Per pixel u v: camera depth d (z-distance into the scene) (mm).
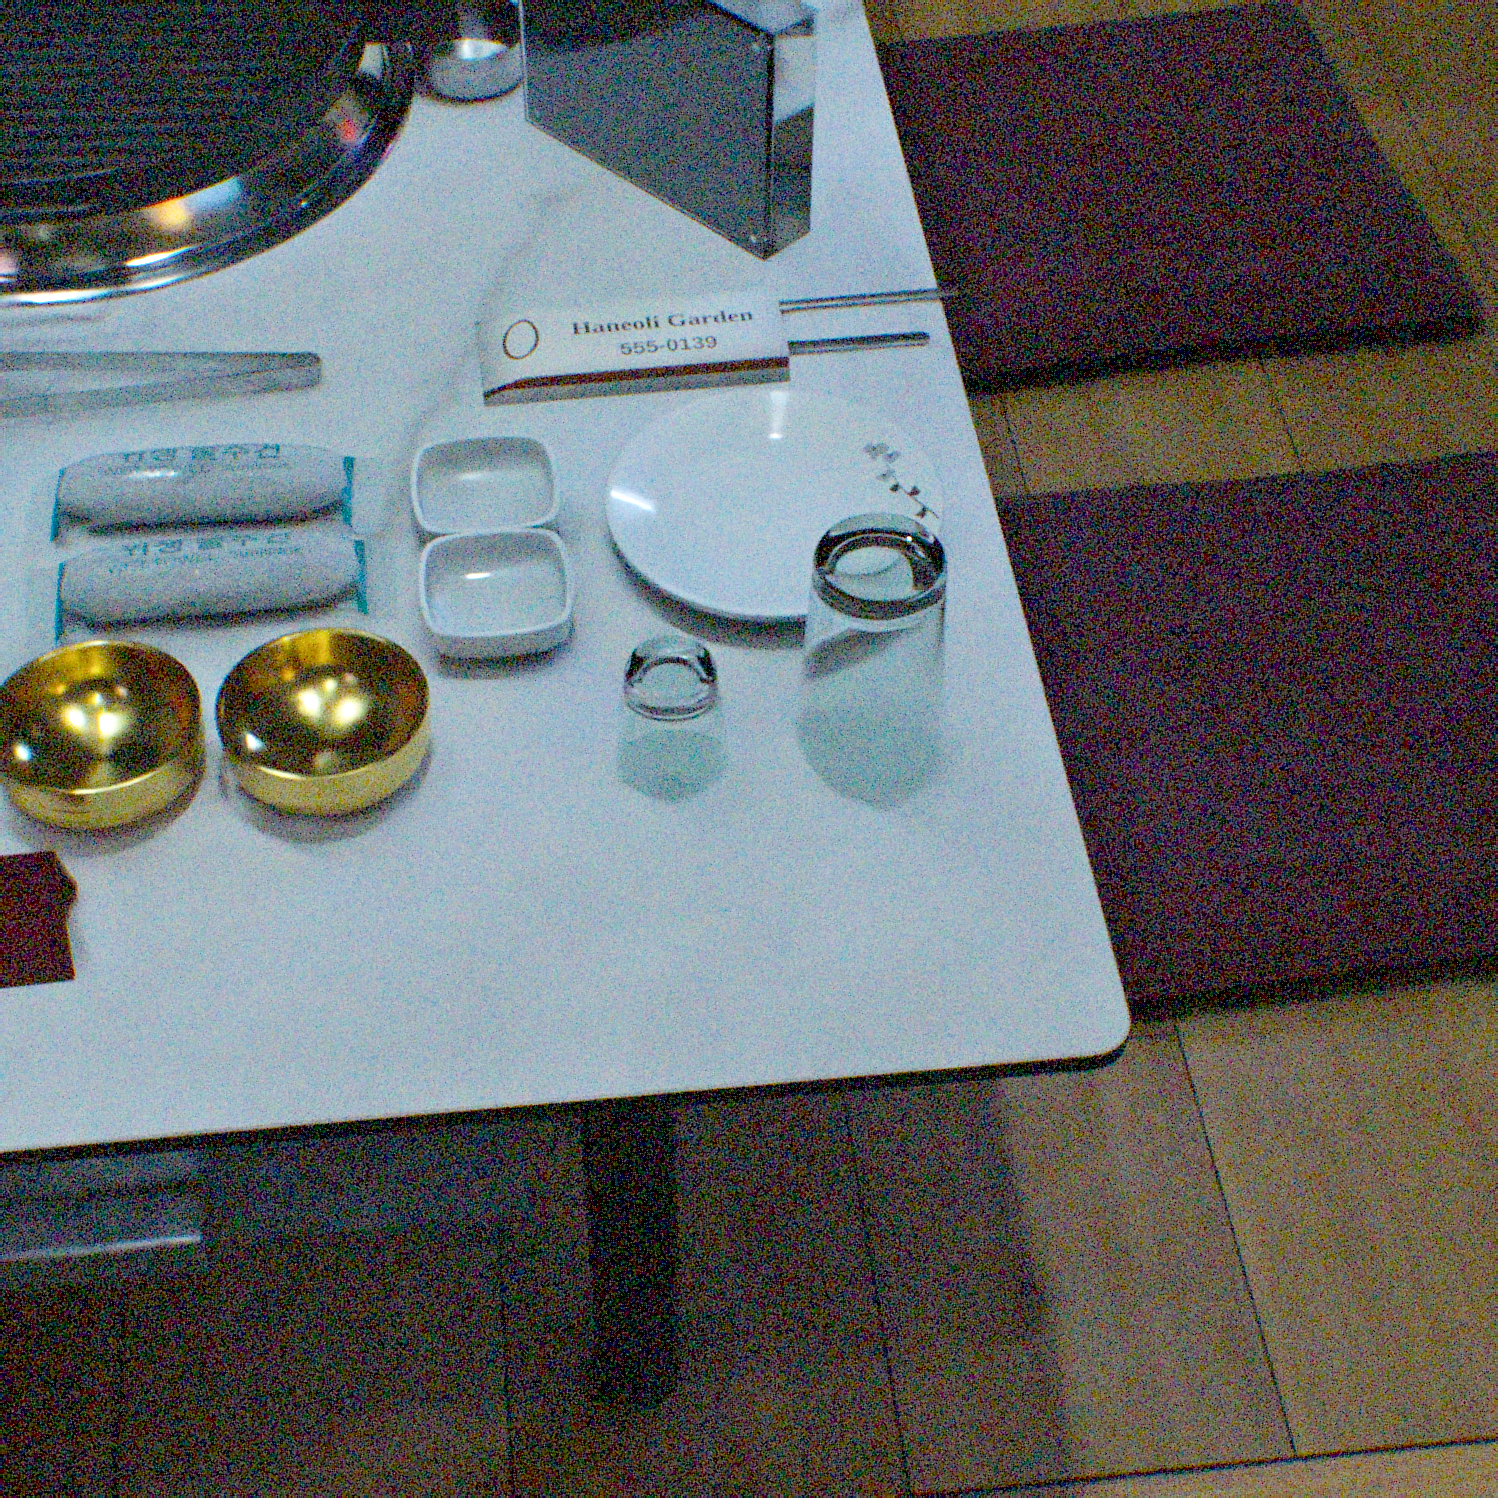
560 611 1152
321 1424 1280
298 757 1097
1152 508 1676
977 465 1236
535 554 1174
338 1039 1006
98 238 1318
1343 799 1505
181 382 1252
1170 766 1520
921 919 1049
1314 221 1883
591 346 1271
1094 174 1925
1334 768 1522
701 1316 1322
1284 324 1834
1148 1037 1443
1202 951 1445
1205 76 2011
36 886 1008
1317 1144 1396
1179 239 1868
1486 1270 1345
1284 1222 1363
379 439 1245
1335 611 1613
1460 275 1877
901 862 1069
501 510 1204
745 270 1337
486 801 1089
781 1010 1017
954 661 1148
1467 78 2090
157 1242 1004
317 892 1055
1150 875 1468
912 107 1978
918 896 1057
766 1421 1283
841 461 1226
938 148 1943
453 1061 999
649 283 1329
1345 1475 1267
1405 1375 1304
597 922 1046
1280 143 1949
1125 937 1447
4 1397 1288
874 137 1419
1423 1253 1351
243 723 1099
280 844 1072
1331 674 1577
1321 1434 1281
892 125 1426
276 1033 1007
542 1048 1004
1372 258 1860
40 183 1282
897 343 1295
